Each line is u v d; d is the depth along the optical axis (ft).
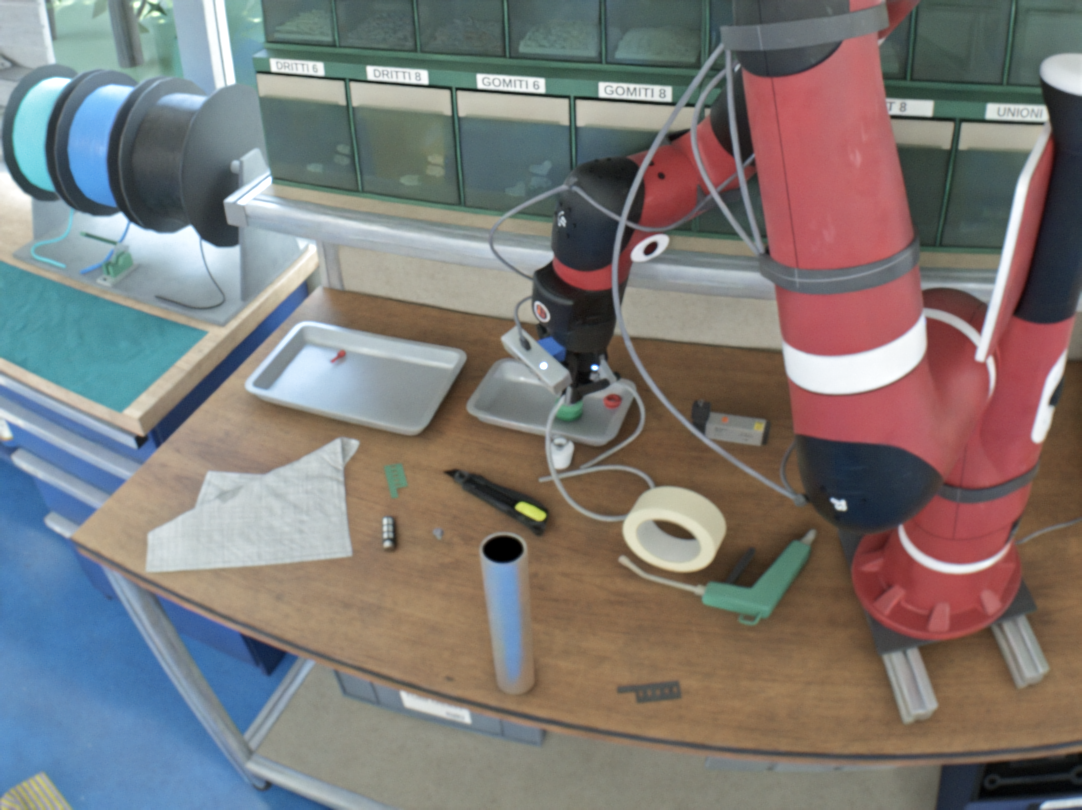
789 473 3.233
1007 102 2.938
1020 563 2.302
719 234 3.489
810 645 2.327
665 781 3.472
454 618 2.625
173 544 2.899
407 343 4.233
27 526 5.896
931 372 1.883
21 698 4.067
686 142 2.925
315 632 2.535
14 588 5.151
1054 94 1.845
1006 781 2.791
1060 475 2.825
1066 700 1.736
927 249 3.197
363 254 4.825
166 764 3.809
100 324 4.471
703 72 1.878
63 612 5.025
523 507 3.144
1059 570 2.329
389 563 2.901
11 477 6.478
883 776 3.173
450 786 3.528
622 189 2.682
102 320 4.512
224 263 5.129
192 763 3.862
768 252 1.914
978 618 2.119
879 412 1.672
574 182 2.699
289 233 3.956
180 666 3.215
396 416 3.793
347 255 4.869
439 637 2.535
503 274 4.542
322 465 3.445
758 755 1.945
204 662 4.796
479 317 4.606
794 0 1.648
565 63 3.632
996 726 1.748
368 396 3.941
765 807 3.159
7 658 4.410
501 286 4.570
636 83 3.425
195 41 5.697
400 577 2.829
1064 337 1.957
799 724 1.996
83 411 4.012
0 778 3.282
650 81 3.434
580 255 2.729
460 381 4.062
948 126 3.039
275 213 3.949
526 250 3.538
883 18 1.650
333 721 3.990
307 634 2.523
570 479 3.351
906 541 2.320
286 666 4.854
